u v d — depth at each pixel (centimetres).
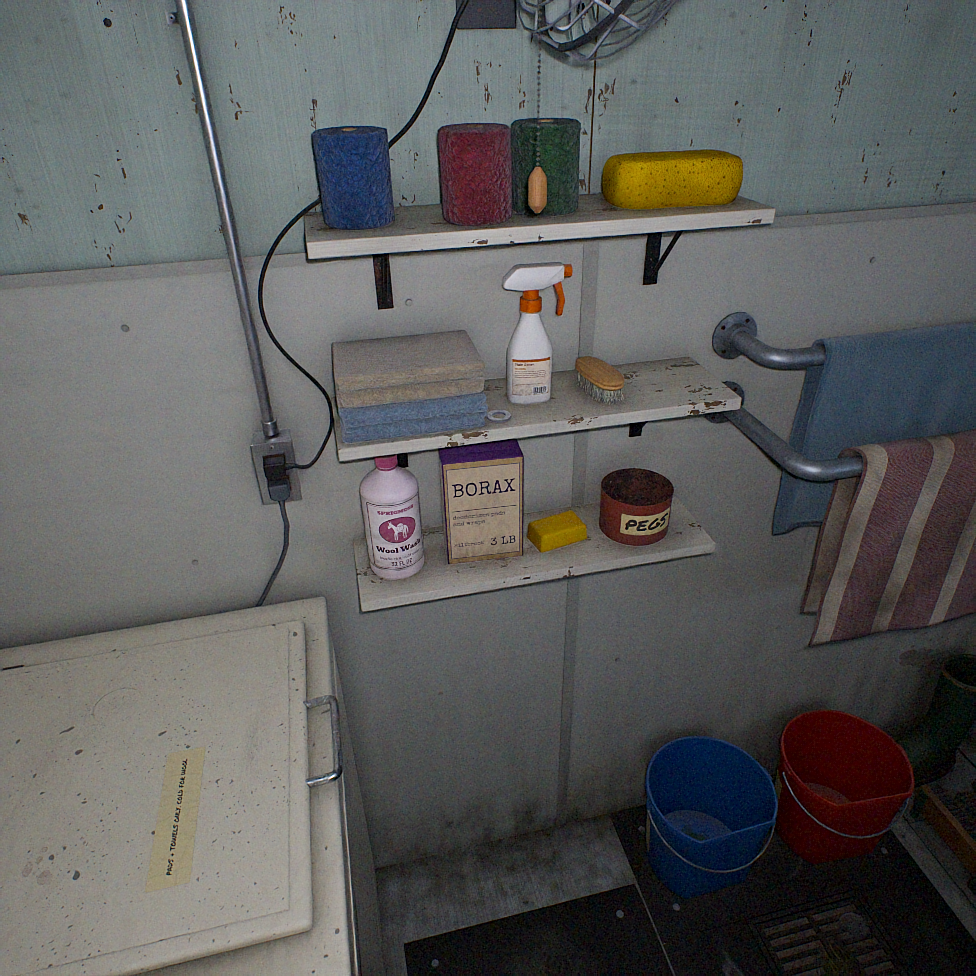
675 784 188.8
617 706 172.9
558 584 148.0
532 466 131.6
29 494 112.1
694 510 146.4
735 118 108.6
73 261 97.6
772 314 127.0
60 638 126.8
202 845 90.1
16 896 85.1
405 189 102.8
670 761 183.6
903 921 169.7
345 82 94.4
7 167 90.5
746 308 125.1
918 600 132.1
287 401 114.2
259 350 107.5
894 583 128.6
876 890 175.9
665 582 155.1
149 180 94.8
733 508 148.6
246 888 85.4
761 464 144.3
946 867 180.9
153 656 117.7
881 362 119.8
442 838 183.6
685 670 171.9
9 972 78.2
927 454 113.9
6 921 82.7
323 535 128.6
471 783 174.9
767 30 103.3
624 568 150.1
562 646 157.7
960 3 107.7
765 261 121.4
